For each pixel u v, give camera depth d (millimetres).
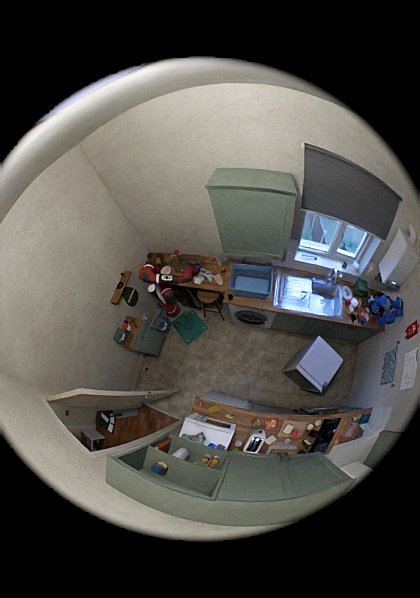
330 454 499
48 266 1117
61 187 935
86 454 518
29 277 909
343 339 2040
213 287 2141
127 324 2211
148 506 237
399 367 641
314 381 1446
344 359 2054
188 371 2665
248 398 2277
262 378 2359
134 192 1559
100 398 1094
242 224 1284
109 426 2415
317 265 1740
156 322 3034
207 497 311
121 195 1618
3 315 596
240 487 399
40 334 1079
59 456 287
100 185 1411
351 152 396
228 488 389
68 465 267
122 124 693
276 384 2262
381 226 754
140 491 313
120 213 1874
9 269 639
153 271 1845
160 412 2442
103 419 2502
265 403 2175
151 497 290
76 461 367
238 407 1511
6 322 634
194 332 2908
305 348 1896
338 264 1657
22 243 735
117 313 2207
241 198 1055
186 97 463
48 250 1074
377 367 1205
